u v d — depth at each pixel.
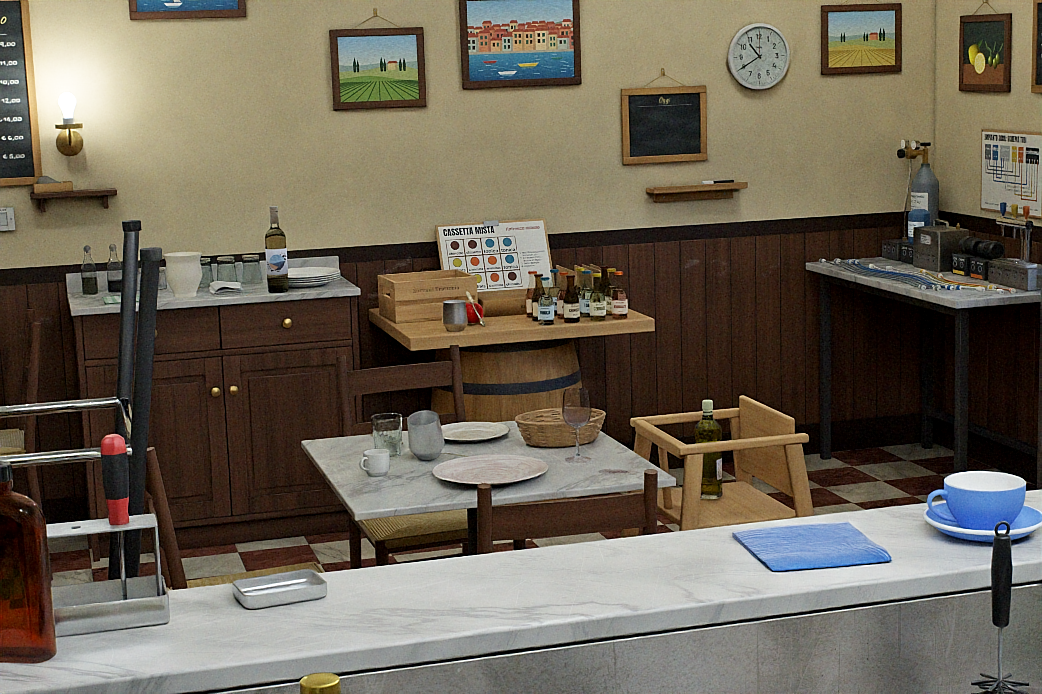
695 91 6.751
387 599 1.969
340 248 6.467
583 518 3.390
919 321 7.213
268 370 6.039
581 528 3.393
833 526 2.178
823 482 6.707
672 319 6.895
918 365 7.244
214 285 6.054
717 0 6.736
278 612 1.936
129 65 6.147
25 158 6.084
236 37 6.238
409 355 6.610
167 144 6.228
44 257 6.168
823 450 7.056
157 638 1.862
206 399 5.994
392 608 1.937
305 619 1.909
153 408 5.940
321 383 6.094
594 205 6.725
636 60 6.680
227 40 6.230
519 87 6.565
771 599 1.948
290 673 1.801
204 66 6.222
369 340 6.556
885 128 7.027
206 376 5.972
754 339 7.011
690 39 6.730
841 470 6.884
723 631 1.939
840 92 6.946
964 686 2.042
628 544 2.155
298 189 6.388
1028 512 2.172
